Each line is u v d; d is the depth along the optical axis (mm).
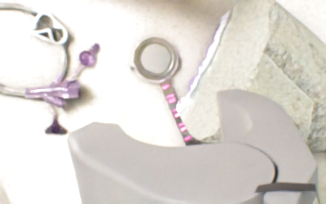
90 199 233
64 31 358
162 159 210
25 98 364
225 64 340
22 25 364
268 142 211
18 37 363
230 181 189
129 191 199
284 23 324
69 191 367
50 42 366
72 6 368
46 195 365
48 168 365
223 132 276
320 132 340
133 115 373
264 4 333
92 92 369
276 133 217
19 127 363
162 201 187
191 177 195
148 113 374
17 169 363
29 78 364
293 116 328
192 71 379
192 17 379
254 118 231
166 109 376
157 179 197
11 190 362
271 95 318
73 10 368
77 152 235
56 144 366
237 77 322
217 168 198
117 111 372
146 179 198
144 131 373
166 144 376
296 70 324
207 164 202
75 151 238
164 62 366
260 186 184
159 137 375
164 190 190
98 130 256
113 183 206
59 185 366
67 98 367
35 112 364
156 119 375
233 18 358
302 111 329
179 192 187
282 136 214
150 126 374
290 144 207
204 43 380
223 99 266
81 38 369
